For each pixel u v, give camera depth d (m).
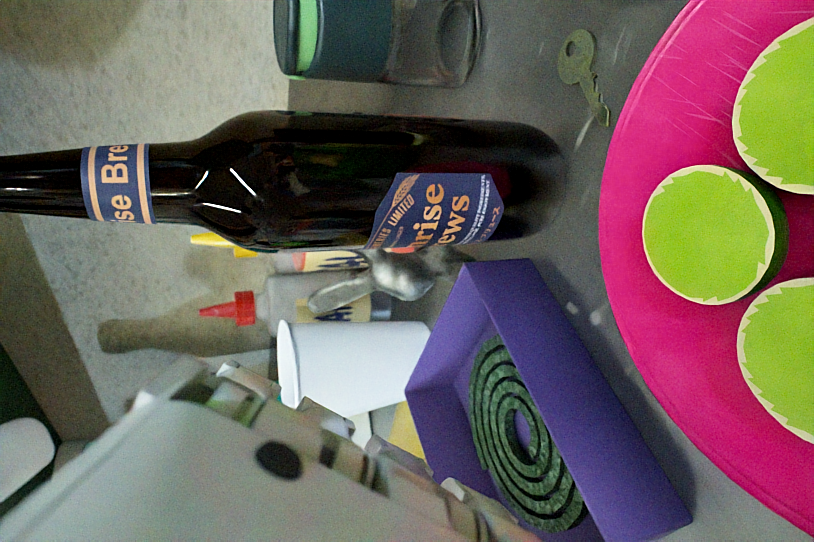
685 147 0.164
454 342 0.305
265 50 0.370
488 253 0.300
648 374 0.177
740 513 0.163
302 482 0.056
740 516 0.163
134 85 0.361
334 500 0.056
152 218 0.181
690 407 0.164
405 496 0.066
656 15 0.181
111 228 0.448
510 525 0.078
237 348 0.647
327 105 0.420
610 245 0.191
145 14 0.329
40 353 0.542
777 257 0.127
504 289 0.239
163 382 0.065
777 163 0.122
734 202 0.133
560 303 0.241
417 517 0.062
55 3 0.310
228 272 0.536
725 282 0.137
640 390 0.199
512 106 0.267
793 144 0.119
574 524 0.230
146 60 0.351
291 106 0.411
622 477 0.184
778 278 0.143
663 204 0.153
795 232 0.138
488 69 0.287
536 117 0.249
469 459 0.315
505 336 0.218
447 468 0.308
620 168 0.184
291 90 0.400
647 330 0.179
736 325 0.155
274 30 0.292
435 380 0.339
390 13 0.262
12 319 0.493
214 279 0.537
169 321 0.566
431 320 0.385
